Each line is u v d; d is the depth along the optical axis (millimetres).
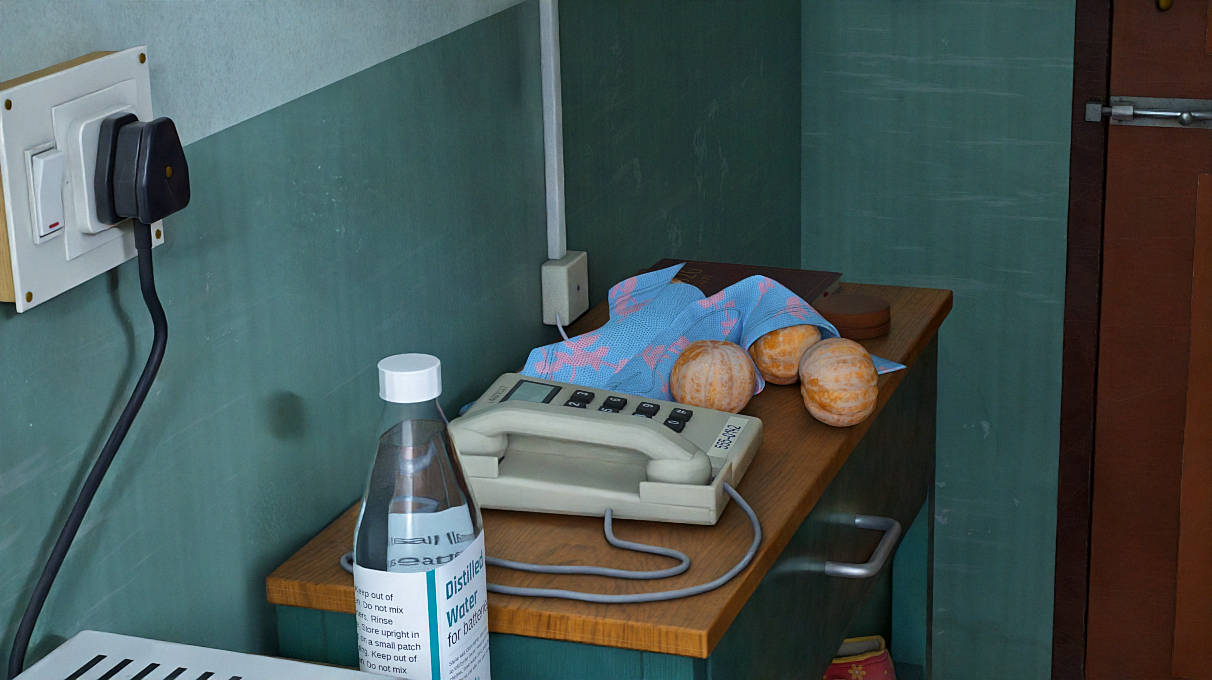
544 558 1513
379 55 1625
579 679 1449
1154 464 2765
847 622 1823
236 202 1442
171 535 1396
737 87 2506
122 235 1259
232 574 1475
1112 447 2776
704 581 1469
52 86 1182
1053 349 2762
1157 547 2795
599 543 1535
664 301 1862
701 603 1436
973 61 2690
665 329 1823
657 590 1457
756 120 2590
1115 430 2769
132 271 1329
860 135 2764
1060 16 2640
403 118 1673
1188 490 2756
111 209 1211
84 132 1198
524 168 1913
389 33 1639
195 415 1413
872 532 1888
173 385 1384
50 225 1181
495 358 1884
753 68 2561
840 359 1716
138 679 1137
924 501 2119
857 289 2107
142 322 1344
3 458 1218
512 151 1884
